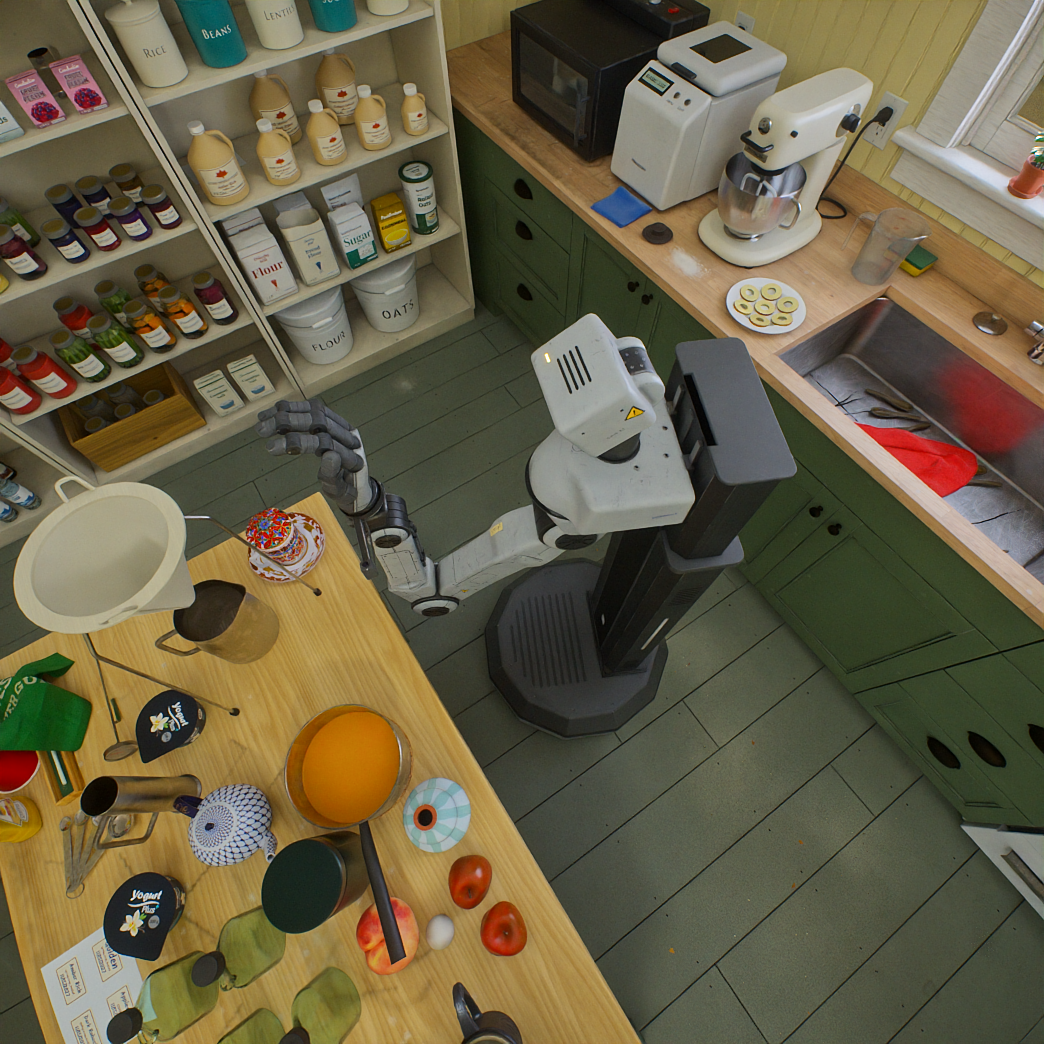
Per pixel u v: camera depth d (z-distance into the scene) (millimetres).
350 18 1502
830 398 1557
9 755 912
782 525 1620
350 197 2073
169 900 814
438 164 2070
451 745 962
